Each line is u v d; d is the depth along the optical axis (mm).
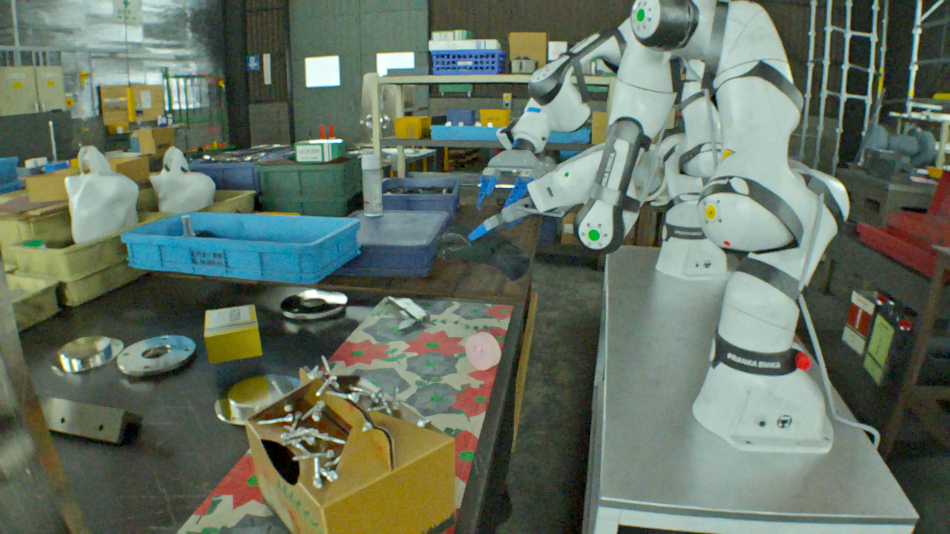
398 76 3460
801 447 669
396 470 524
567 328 2675
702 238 1395
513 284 1465
